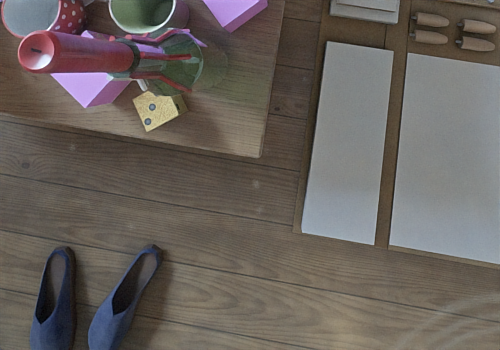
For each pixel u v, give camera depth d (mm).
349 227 888
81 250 932
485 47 957
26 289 919
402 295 899
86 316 906
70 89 478
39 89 555
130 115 545
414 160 942
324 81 947
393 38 997
